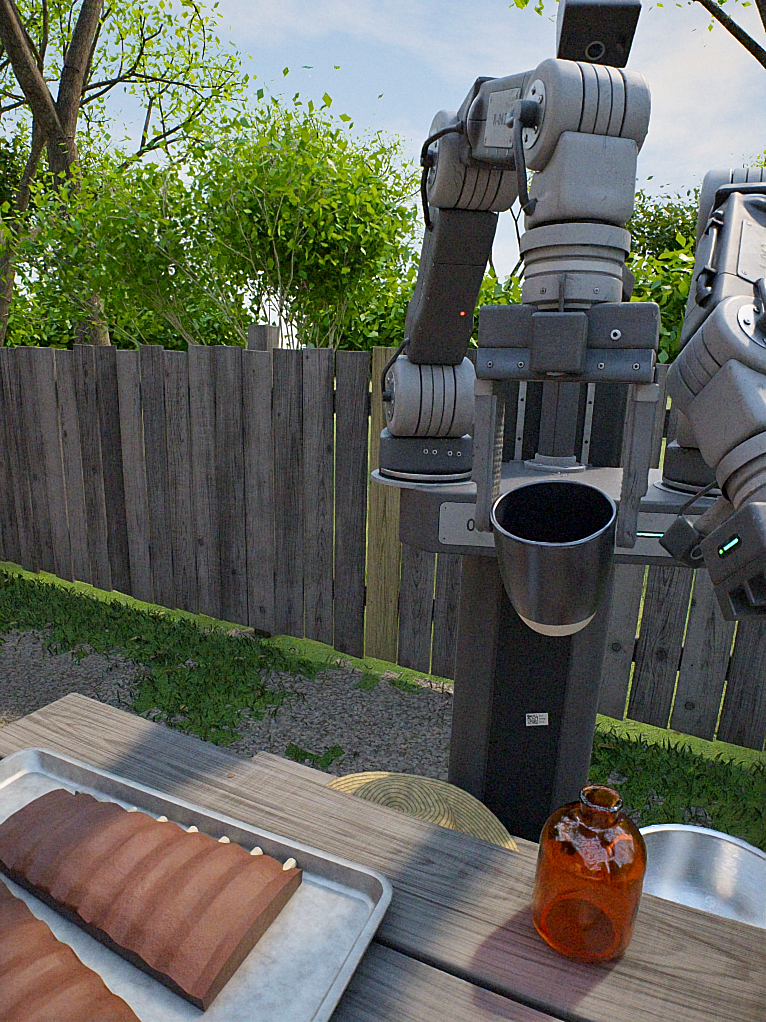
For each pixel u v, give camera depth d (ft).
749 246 1.402
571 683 3.508
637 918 1.616
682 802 5.734
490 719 3.612
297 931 1.550
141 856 1.643
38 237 16.489
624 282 1.497
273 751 6.385
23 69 24.907
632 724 6.998
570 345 1.228
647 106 1.194
